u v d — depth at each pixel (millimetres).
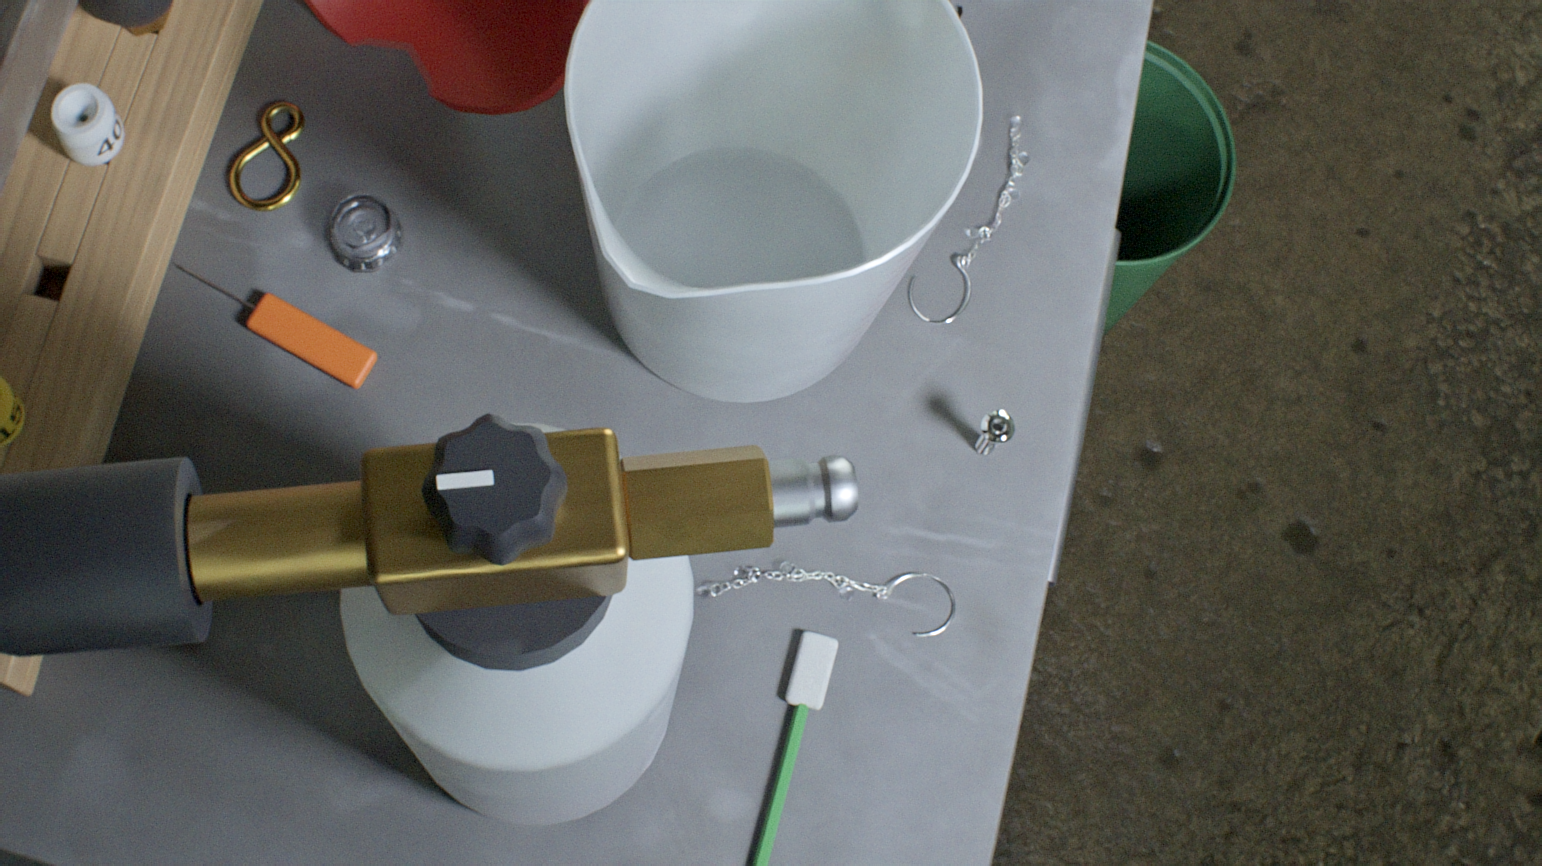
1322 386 1595
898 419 656
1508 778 1513
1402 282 1629
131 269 616
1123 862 1468
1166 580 1535
